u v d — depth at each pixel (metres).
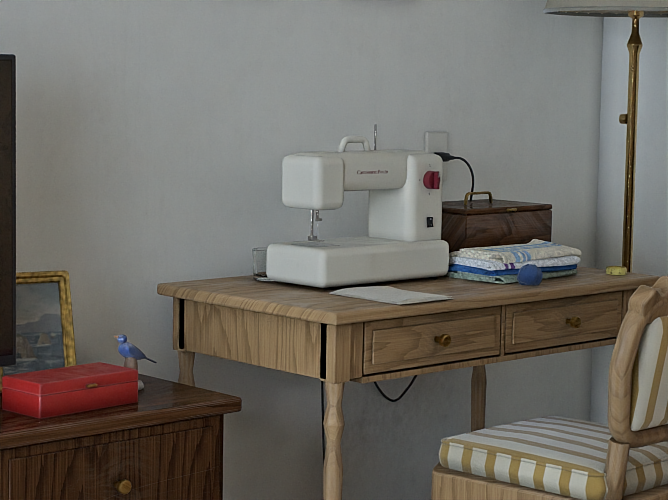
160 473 3.014
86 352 3.446
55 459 2.856
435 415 4.183
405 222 3.574
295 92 3.774
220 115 3.632
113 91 3.436
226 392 3.712
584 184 4.506
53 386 2.900
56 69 3.338
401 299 3.237
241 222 3.699
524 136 4.322
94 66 3.399
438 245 3.600
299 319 3.197
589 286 3.594
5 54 2.989
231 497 3.748
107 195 3.448
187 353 3.473
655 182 4.408
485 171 4.231
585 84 4.472
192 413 3.033
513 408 4.386
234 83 3.651
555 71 4.384
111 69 3.428
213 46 3.603
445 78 4.103
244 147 3.686
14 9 3.260
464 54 4.141
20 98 3.287
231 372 3.717
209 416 3.087
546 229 3.948
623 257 4.160
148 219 3.525
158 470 3.010
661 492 3.188
